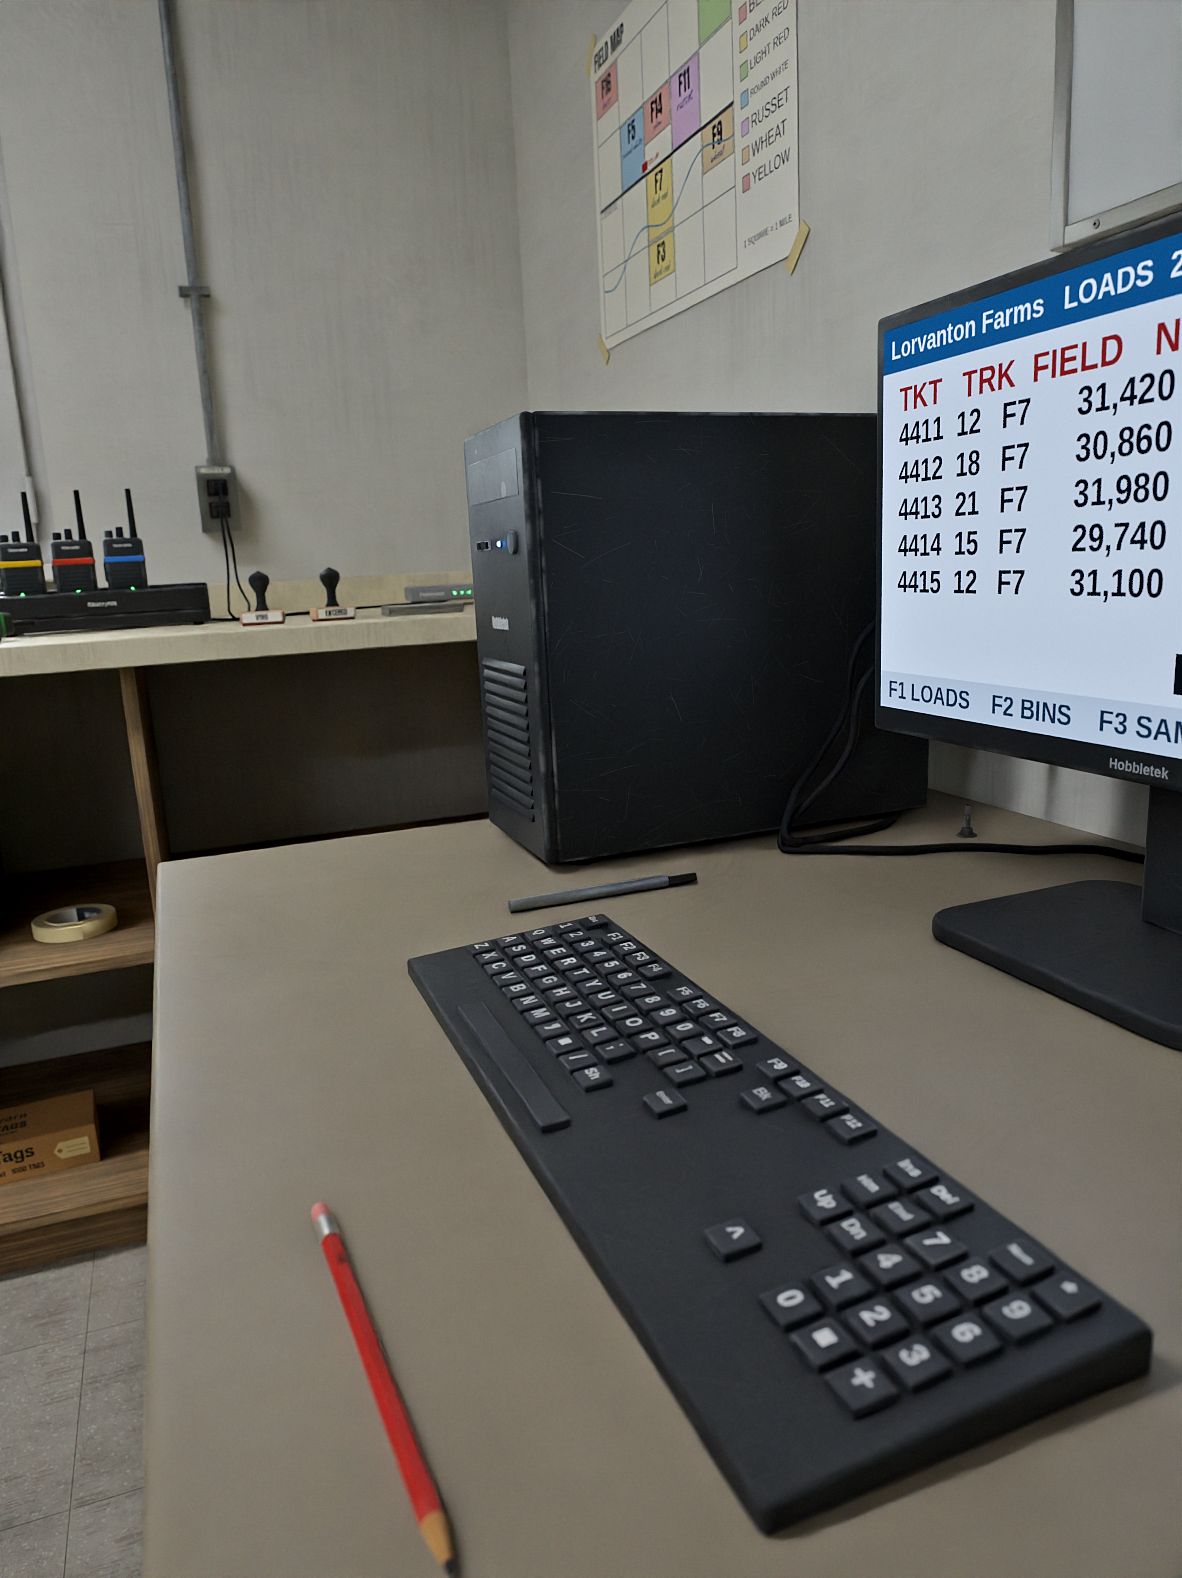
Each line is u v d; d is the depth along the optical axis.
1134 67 0.770
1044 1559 0.261
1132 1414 0.304
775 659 0.904
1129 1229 0.386
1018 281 0.632
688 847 0.928
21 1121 1.652
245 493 1.966
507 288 2.069
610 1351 0.340
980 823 0.959
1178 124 0.744
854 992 0.608
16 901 1.769
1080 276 0.589
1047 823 0.948
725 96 1.310
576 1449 0.302
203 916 0.802
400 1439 0.300
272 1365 0.340
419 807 2.202
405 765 2.174
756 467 0.864
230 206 1.866
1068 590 0.627
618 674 0.854
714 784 0.905
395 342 2.012
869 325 1.114
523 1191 0.430
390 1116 0.495
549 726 0.841
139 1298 1.490
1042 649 0.652
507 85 1.996
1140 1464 0.287
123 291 1.831
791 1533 0.272
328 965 0.690
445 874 0.882
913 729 0.779
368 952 0.710
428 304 2.021
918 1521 0.274
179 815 2.031
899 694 0.788
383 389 2.020
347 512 2.039
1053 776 0.954
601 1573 0.264
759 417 0.856
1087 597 0.614
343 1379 0.333
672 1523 0.277
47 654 1.345
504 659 0.901
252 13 1.820
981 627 0.699
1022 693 0.672
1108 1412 0.305
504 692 0.907
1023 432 0.643
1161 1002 0.544
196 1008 0.630
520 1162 0.452
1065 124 0.830
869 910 0.744
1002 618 0.680
